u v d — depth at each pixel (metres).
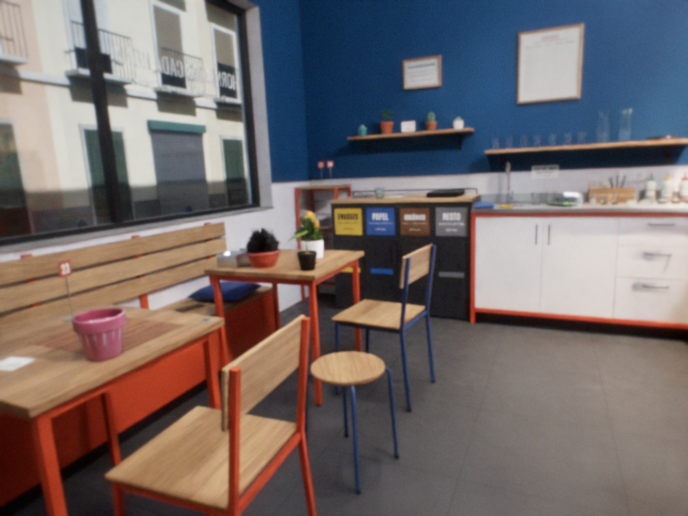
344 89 4.354
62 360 1.355
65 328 1.653
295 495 1.827
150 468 1.287
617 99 3.496
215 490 1.185
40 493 1.884
